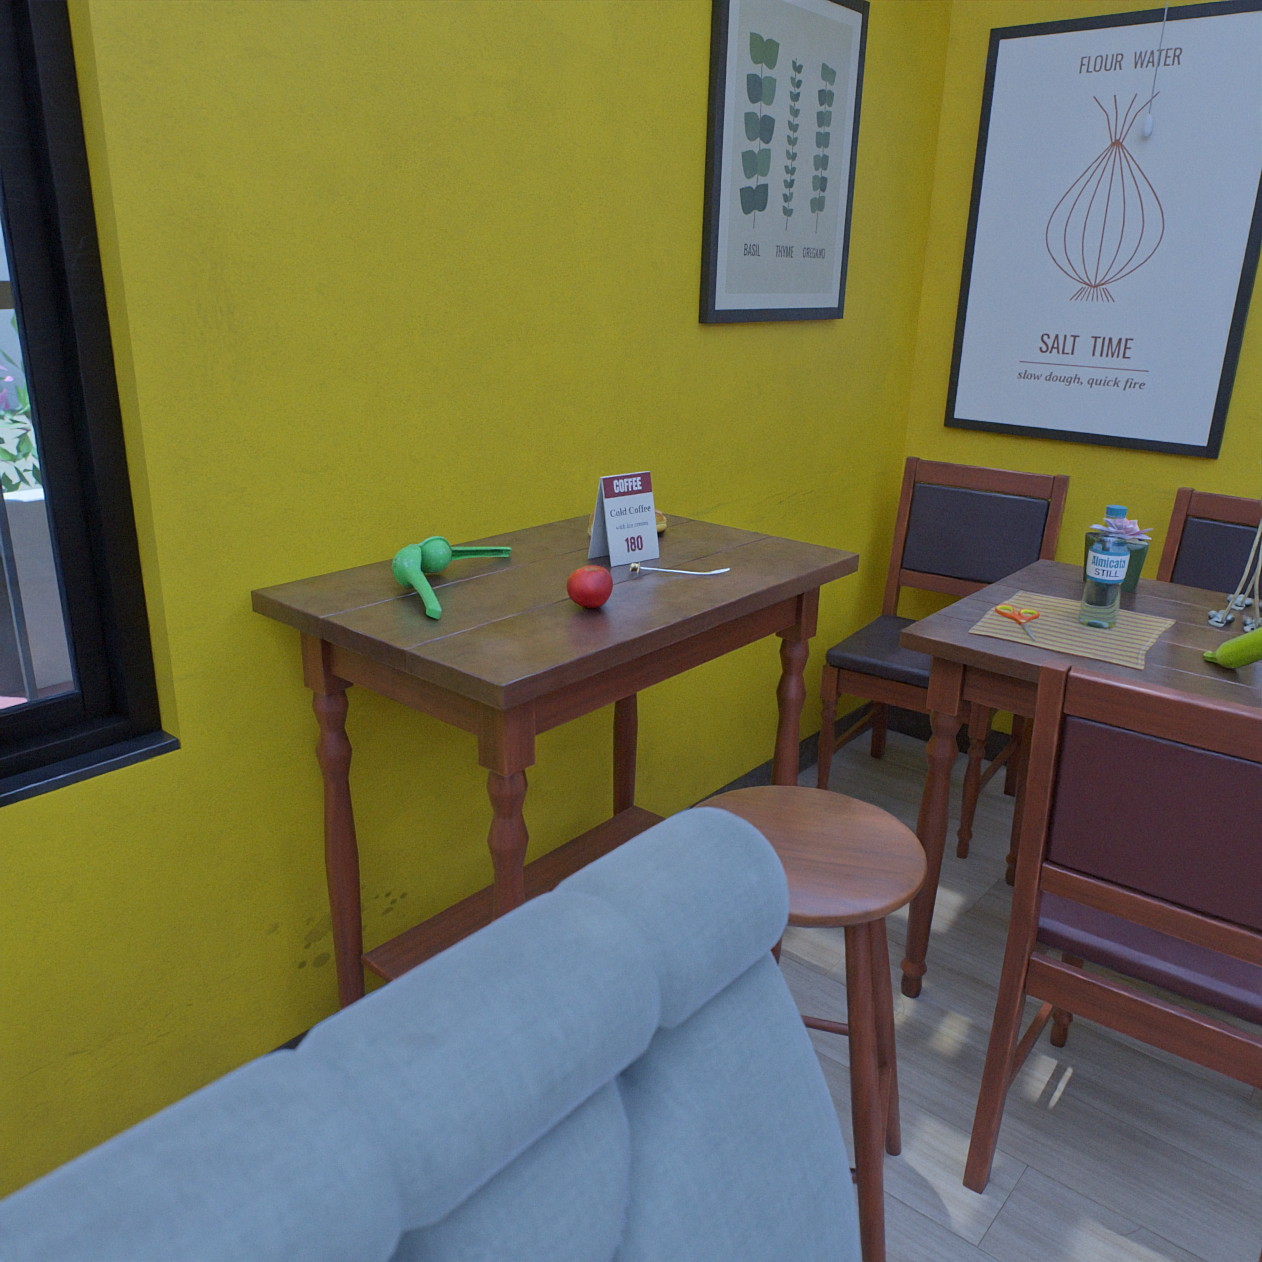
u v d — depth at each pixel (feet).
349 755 5.184
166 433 4.541
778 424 8.226
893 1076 5.347
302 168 4.742
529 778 6.900
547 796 7.085
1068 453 9.044
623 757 7.008
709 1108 2.720
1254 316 7.940
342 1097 1.992
